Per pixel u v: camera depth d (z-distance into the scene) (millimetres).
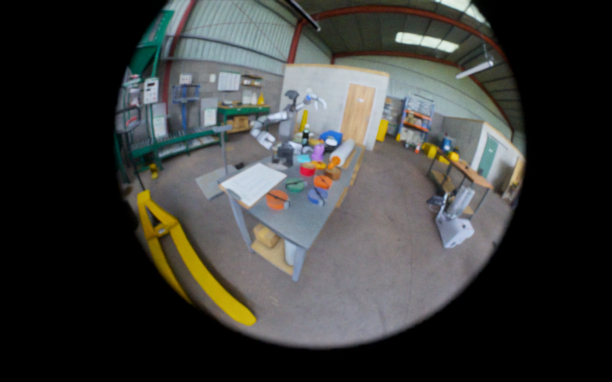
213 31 1849
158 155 1013
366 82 3804
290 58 5092
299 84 4778
